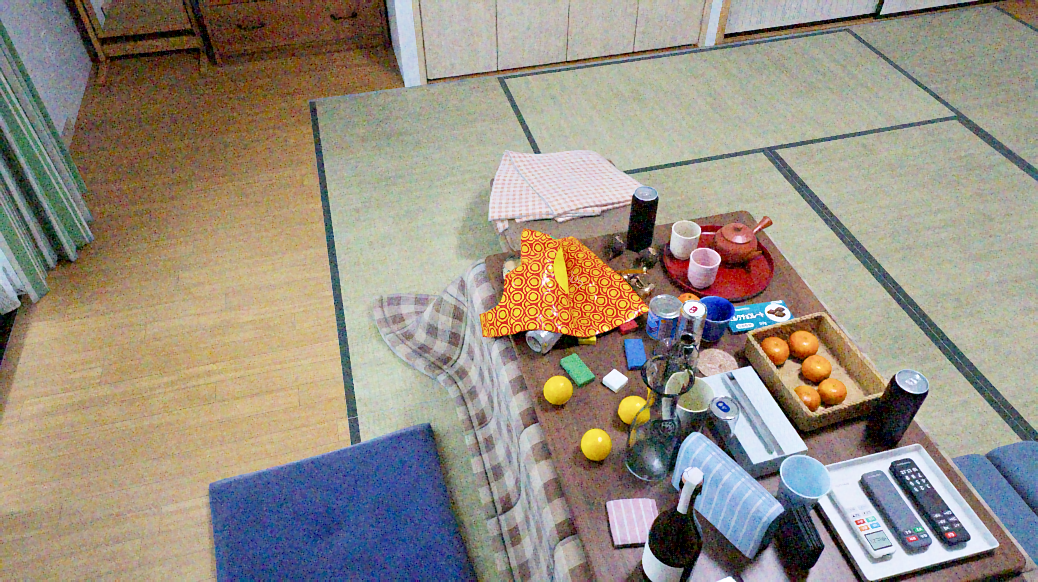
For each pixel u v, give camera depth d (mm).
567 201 2357
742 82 3390
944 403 2094
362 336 2283
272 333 2294
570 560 1368
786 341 1695
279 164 2944
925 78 3398
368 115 3205
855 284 2438
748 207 2733
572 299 1782
